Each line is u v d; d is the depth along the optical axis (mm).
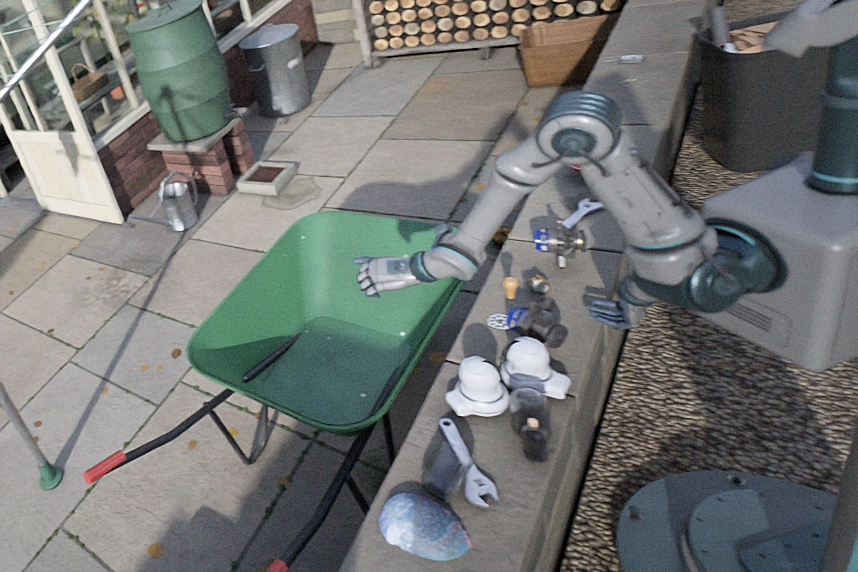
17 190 5061
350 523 1725
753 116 2028
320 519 1356
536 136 893
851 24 733
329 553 1678
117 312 3035
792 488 1300
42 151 4018
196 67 3301
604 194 879
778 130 2026
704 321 1736
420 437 1300
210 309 2775
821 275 791
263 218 3254
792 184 865
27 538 2098
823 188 832
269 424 2116
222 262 3054
